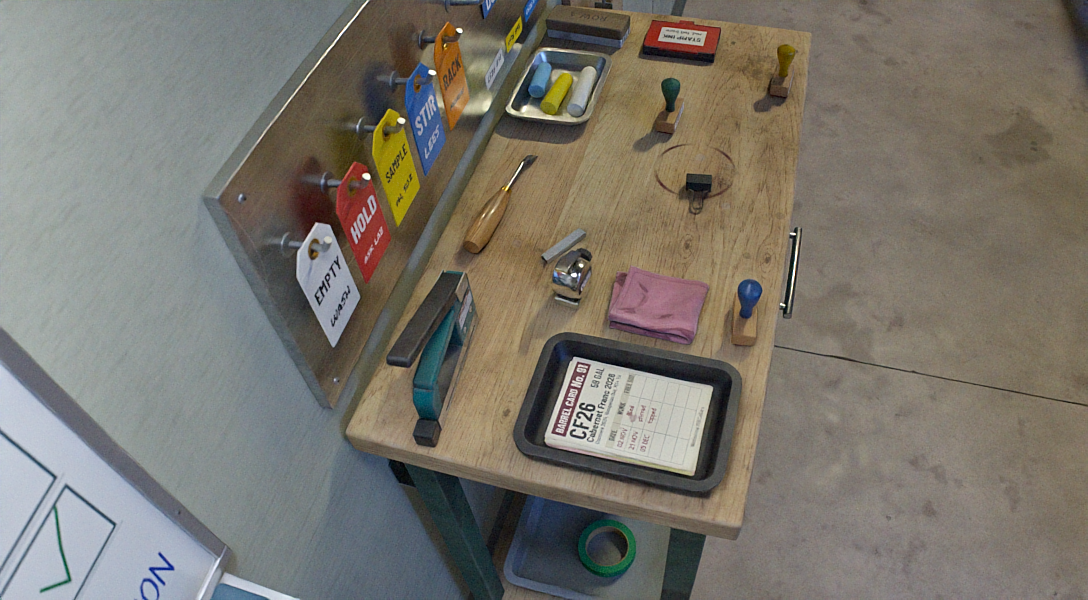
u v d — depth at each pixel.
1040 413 1.724
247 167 0.583
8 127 0.390
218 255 0.598
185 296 0.568
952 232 2.083
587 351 0.845
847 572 1.570
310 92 0.643
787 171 0.998
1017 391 1.767
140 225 0.508
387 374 0.875
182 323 0.570
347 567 0.931
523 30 1.127
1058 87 2.415
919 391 1.802
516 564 1.403
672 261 0.928
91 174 0.456
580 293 0.879
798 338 1.933
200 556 0.617
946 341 1.876
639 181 1.013
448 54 0.832
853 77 2.527
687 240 0.945
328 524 0.864
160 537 0.564
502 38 1.052
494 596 1.330
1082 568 1.495
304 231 0.680
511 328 0.895
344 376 0.805
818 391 1.837
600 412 0.803
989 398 1.766
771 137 1.040
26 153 0.405
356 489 0.921
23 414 0.422
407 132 0.836
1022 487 1.623
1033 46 2.561
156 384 0.553
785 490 1.699
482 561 1.211
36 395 0.426
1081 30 2.600
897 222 2.125
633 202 0.991
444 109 0.917
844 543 1.609
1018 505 1.600
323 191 0.695
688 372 0.817
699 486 0.727
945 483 1.656
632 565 1.396
